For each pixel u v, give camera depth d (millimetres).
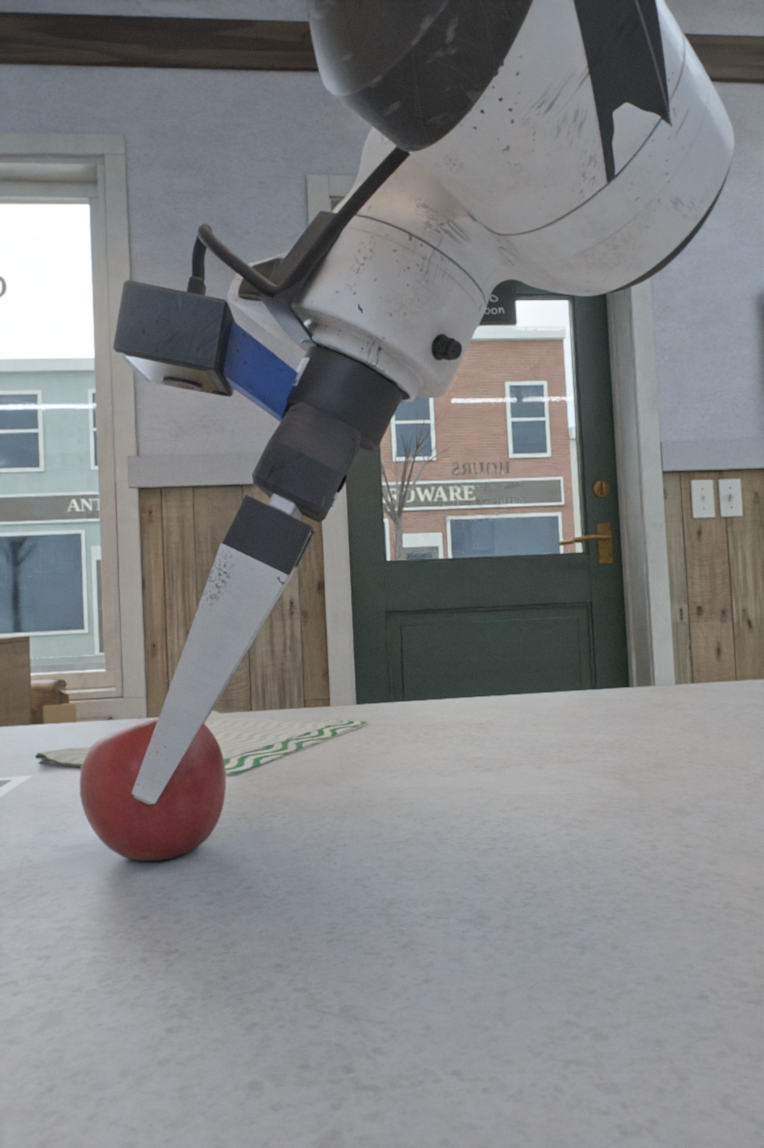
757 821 389
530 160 272
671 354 2433
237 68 2318
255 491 2279
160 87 2299
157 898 324
